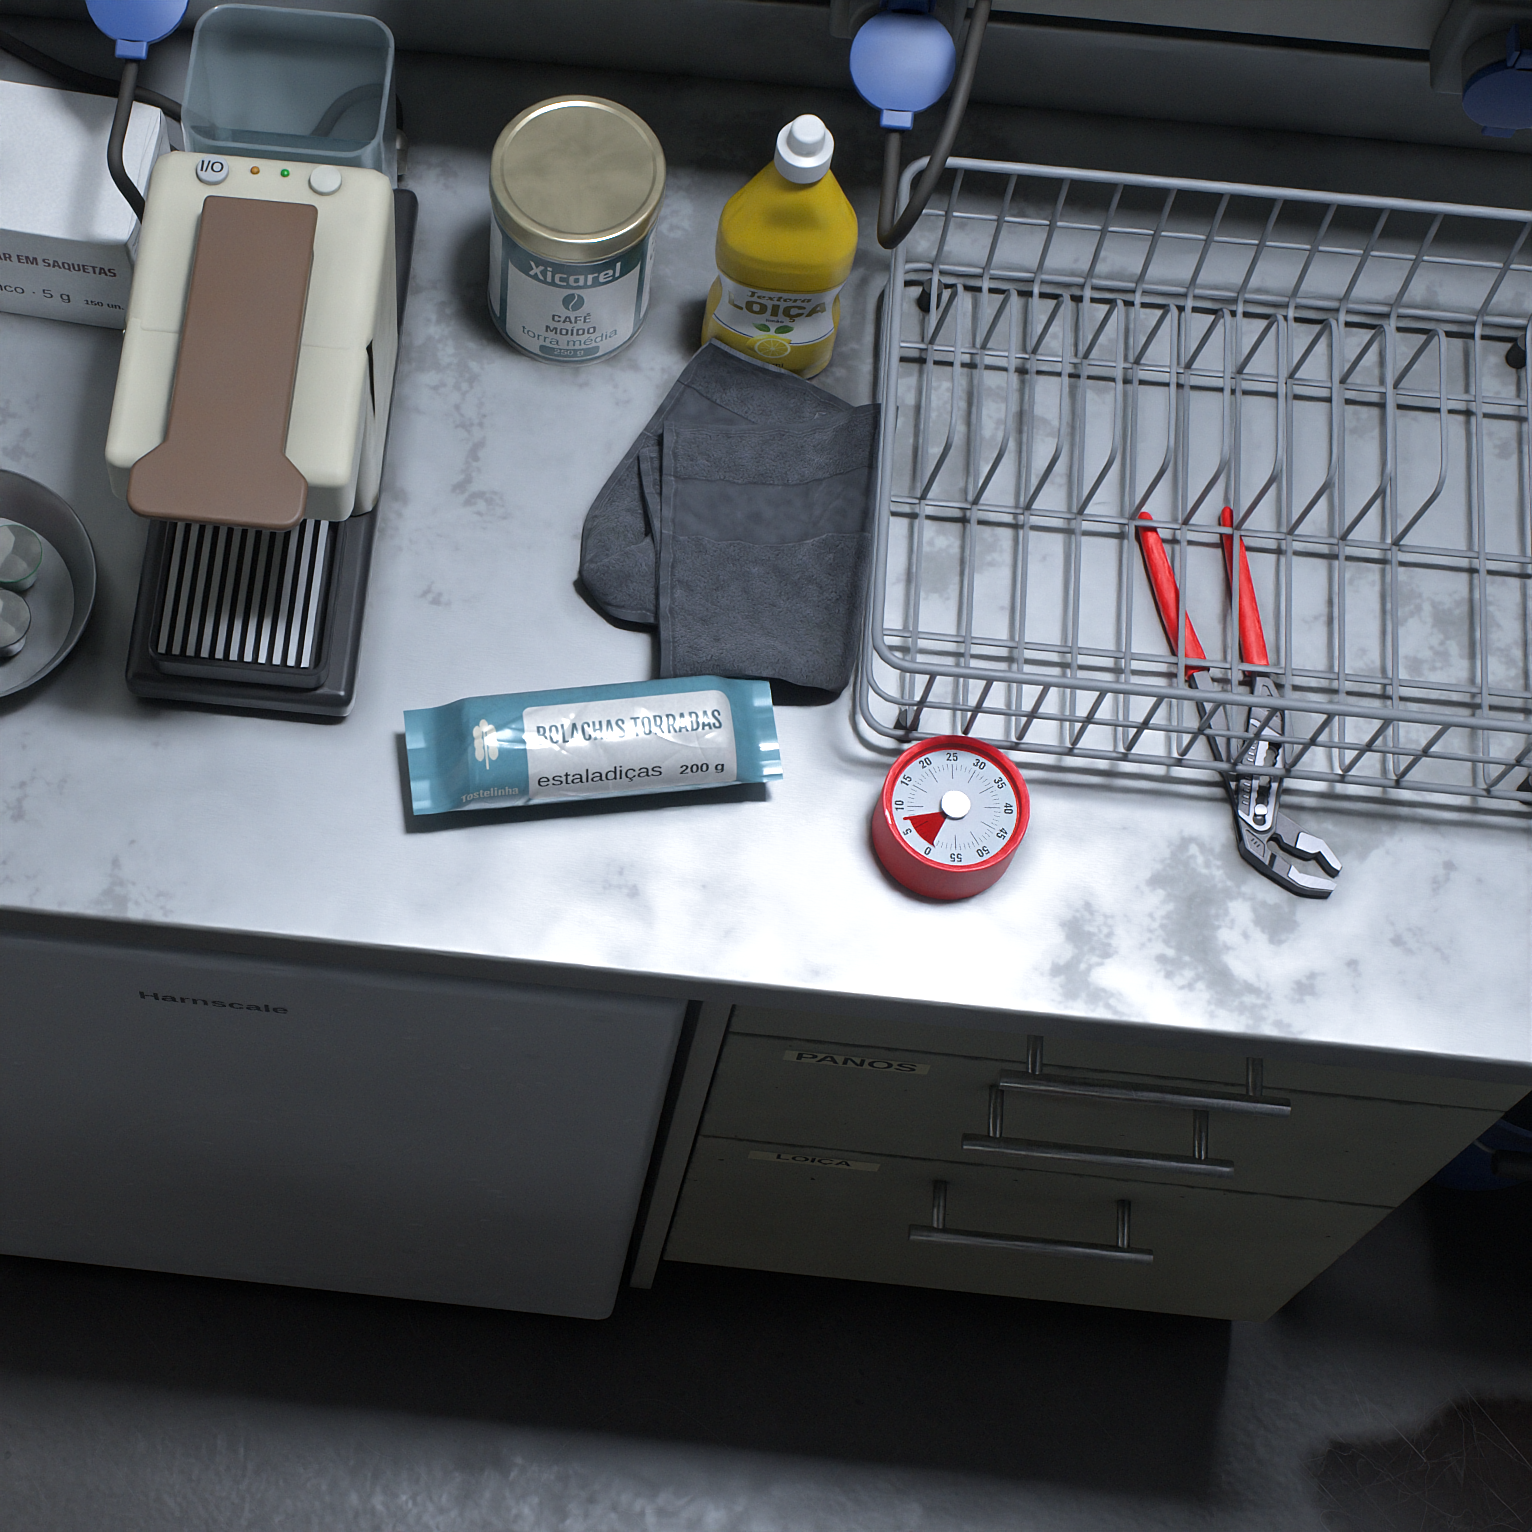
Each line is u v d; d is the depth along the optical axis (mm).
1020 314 1823
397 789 1709
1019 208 1850
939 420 1796
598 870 1691
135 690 1711
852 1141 2058
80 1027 1870
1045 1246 2104
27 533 1733
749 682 1702
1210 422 1795
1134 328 1793
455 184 1856
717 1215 2275
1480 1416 2477
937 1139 2033
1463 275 1832
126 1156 2145
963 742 1673
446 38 1875
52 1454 2466
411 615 1749
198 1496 2454
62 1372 2491
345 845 1697
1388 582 1757
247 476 1519
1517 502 1776
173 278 1583
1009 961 1671
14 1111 2067
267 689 1700
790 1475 2460
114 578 1758
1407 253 1838
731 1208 2252
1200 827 1700
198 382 1538
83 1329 2504
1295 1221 2122
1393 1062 1667
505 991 1726
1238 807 1690
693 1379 2489
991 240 1842
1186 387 1777
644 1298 2514
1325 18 1719
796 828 1700
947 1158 2071
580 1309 2429
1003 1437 2471
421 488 1779
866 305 1825
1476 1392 2484
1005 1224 2211
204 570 1702
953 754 1677
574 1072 1843
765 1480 2458
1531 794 1681
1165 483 1780
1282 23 1727
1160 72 1829
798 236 1668
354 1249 2326
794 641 1709
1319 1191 2048
